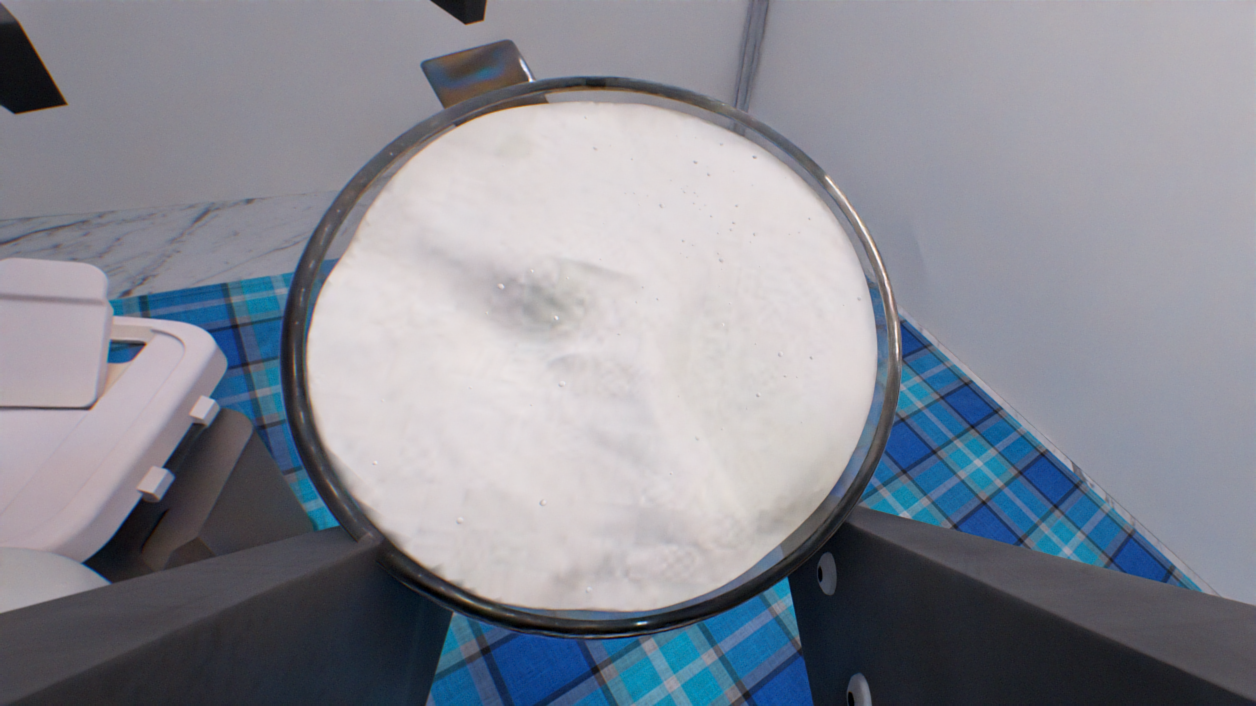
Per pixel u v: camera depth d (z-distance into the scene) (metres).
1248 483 0.532
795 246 0.084
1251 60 0.435
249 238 0.542
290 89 0.543
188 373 0.252
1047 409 0.670
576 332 0.072
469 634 0.366
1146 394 0.578
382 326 0.064
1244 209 0.469
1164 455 0.583
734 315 0.079
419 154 0.069
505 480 0.063
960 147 0.646
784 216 0.084
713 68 0.831
